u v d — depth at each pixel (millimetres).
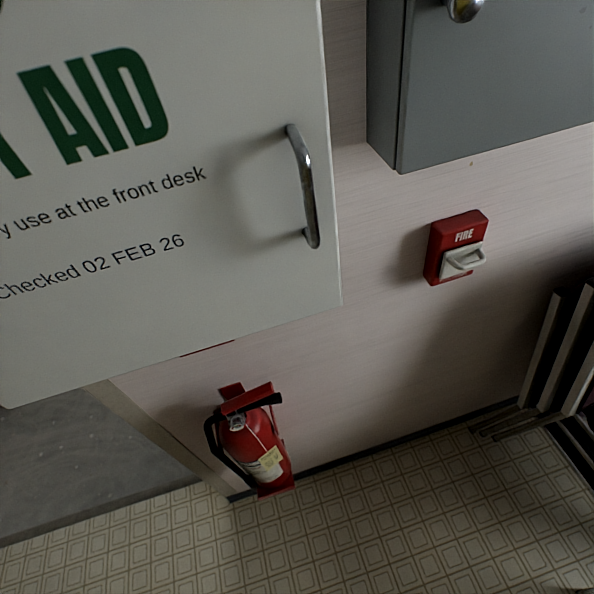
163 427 804
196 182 257
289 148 258
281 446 855
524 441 1322
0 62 181
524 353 1083
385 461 1343
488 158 512
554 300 761
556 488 1215
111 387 646
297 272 350
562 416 842
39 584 1231
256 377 760
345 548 1186
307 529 1236
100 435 1559
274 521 1264
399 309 725
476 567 1110
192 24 192
